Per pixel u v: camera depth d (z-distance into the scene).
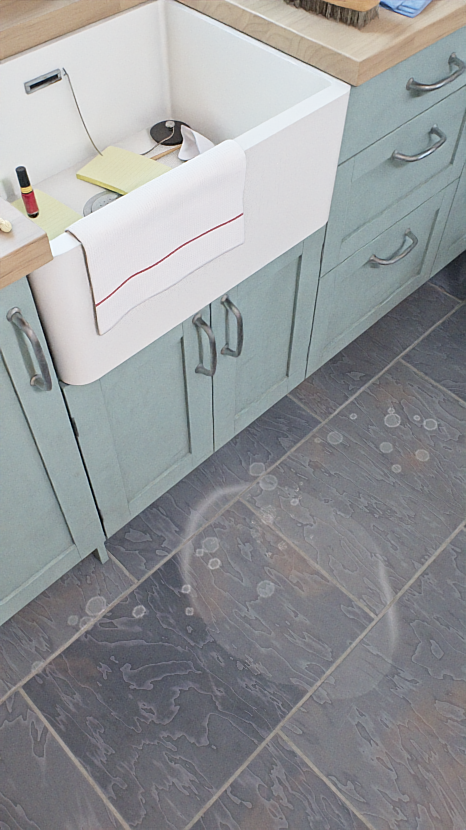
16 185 1.243
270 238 1.143
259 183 1.030
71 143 1.276
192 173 0.917
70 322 0.918
